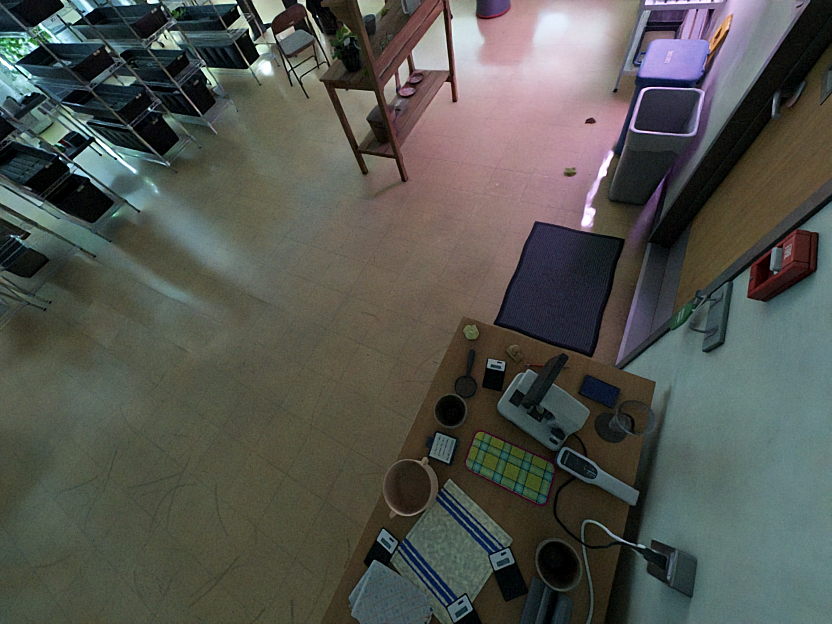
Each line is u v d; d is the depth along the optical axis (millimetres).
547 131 2772
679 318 1062
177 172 3751
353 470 1871
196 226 3217
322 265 2630
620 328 1910
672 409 998
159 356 2565
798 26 1089
